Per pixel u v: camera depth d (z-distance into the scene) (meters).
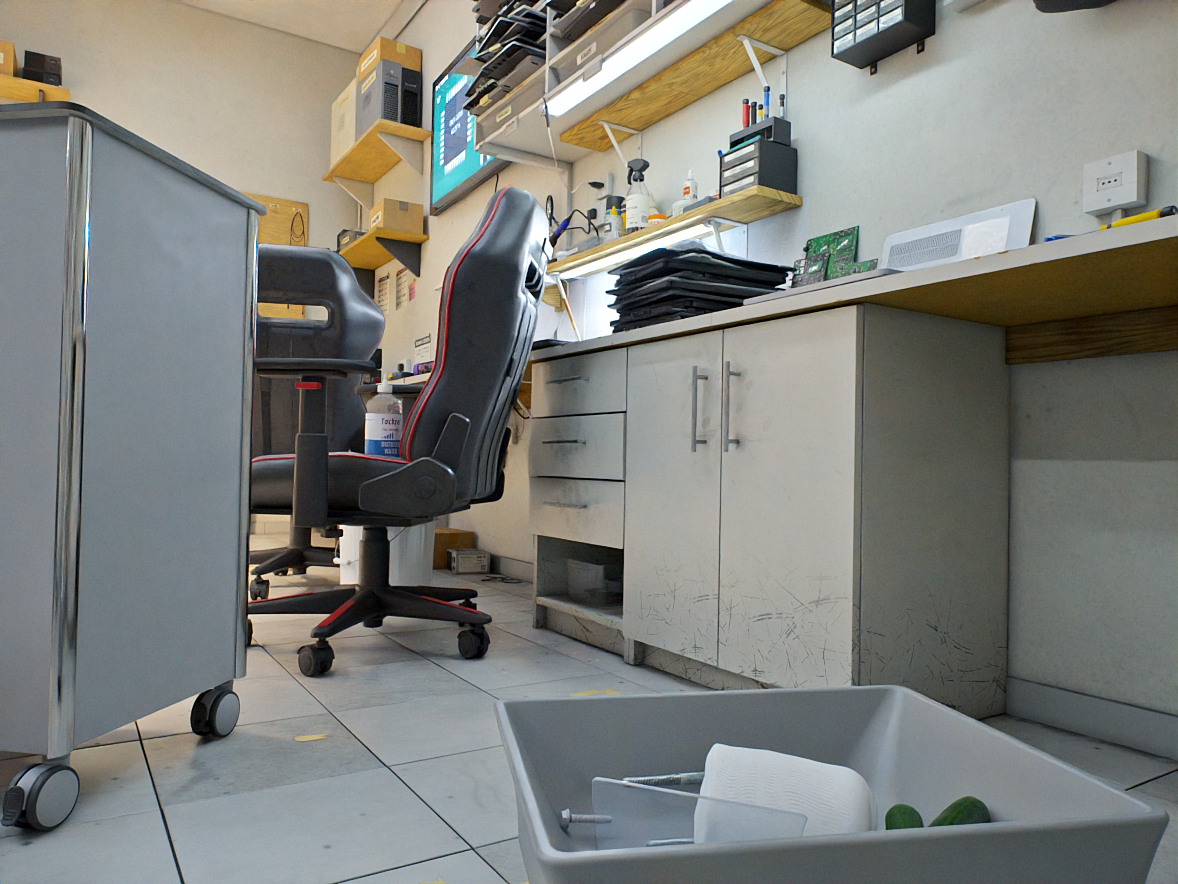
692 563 1.670
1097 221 1.452
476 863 0.938
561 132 2.686
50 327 1.011
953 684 1.472
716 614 1.605
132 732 1.354
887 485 1.379
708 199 2.107
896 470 1.391
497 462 2.231
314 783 1.157
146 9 4.502
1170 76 1.362
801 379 1.438
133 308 1.116
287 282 2.468
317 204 4.985
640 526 1.821
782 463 1.470
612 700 0.929
